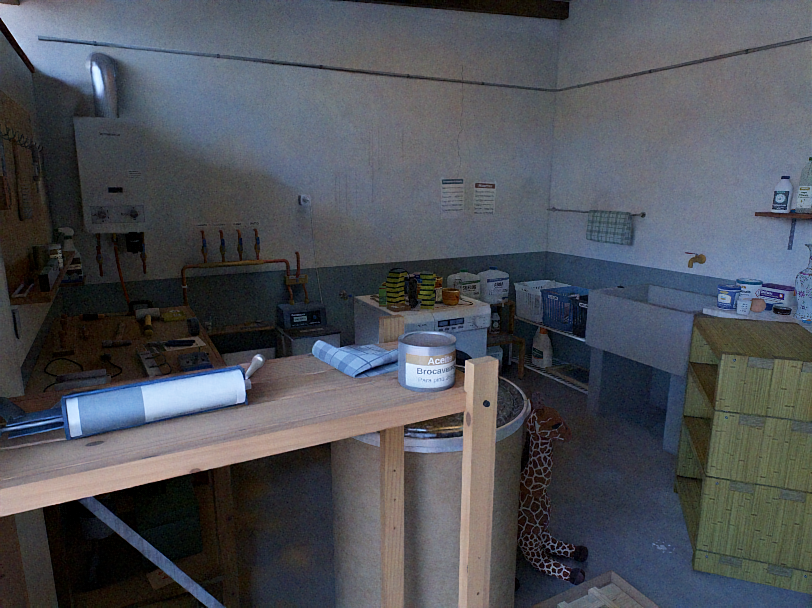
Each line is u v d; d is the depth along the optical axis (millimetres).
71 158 2889
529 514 2097
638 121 3651
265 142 3336
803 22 2746
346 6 3405
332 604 1980
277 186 3421
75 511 2204
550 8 4009
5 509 578
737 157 3100
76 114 2862
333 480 1536
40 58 2747
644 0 3523
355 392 838
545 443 2079
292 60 3317
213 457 673
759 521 2017
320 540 2334
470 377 827
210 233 3289
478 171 4097
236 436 692
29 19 2697
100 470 615
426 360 825
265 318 3549
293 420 740
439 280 3326
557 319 4024
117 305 3128
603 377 3500
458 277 3165
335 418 745
